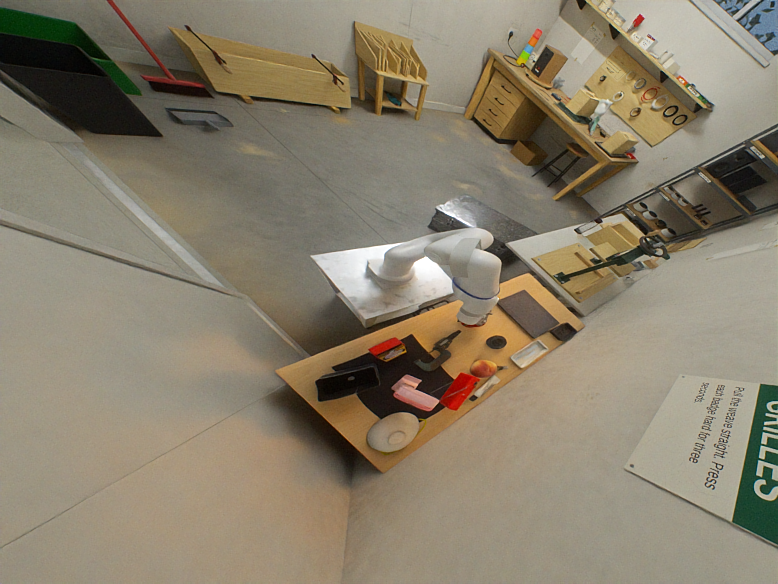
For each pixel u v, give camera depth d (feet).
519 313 3.054
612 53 7.517
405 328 2.431
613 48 7.473
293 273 4.614
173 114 4.962
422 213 6.688
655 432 1.268
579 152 8.634
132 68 5.147
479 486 1.380
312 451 1.848
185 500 0.912
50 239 1.515
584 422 1.566
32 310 1.059
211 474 1.075
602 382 1.943
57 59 3.732
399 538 1.246
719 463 0.999
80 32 4.471
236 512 1.023
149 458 0.935
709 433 1.146
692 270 4.419
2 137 3.770
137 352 1.320
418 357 2.352
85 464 0.776
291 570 1.002
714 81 6.679
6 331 0.914
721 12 6.069
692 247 6.968
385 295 2.579
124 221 3.919
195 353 1.722
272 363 2.667
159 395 1.203
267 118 5.995
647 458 1.142
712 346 1.850
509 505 1.191
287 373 1.885
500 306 2.999
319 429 2.238
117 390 1.058
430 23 6.609
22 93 3.842
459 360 2.513
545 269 4.142
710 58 6.466
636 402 1.564
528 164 10.427
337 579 1.129
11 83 3.825
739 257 4.061
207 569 0.796
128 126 4.372
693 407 1.333
